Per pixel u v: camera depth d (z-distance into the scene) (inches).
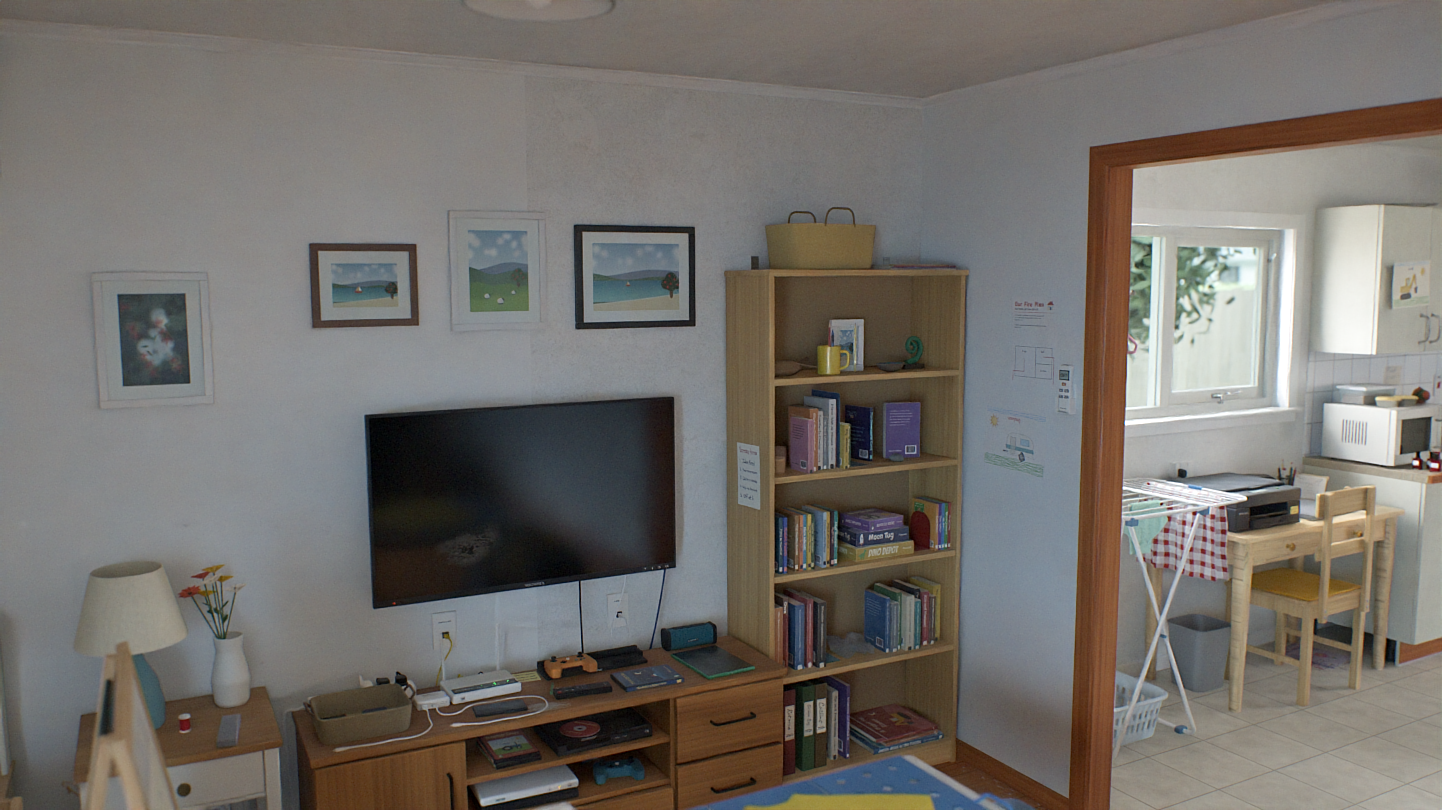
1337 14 103.55
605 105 136.86
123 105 112.29
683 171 142.69
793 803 84.25
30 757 113.73
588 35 116.68
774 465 139.42
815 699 147.67
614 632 144.24
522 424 130.13
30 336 110.33
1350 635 212.36
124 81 112.12
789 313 151.12
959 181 153.37
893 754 153.20
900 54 127.38
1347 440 202.10
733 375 146.07
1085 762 137.73
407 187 126.54
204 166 116.40
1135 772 154.21
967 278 153.06
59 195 110.37
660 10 106.14
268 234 120.03
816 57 128.95
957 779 152.77
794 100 149.45
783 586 154.86
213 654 121.35
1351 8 102.07
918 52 126.29
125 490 115.73
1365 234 195.77
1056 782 142.97
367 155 124.13
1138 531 162.03
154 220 114.65
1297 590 180.49
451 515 127.13
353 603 128.06
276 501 123.01
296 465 123.67
